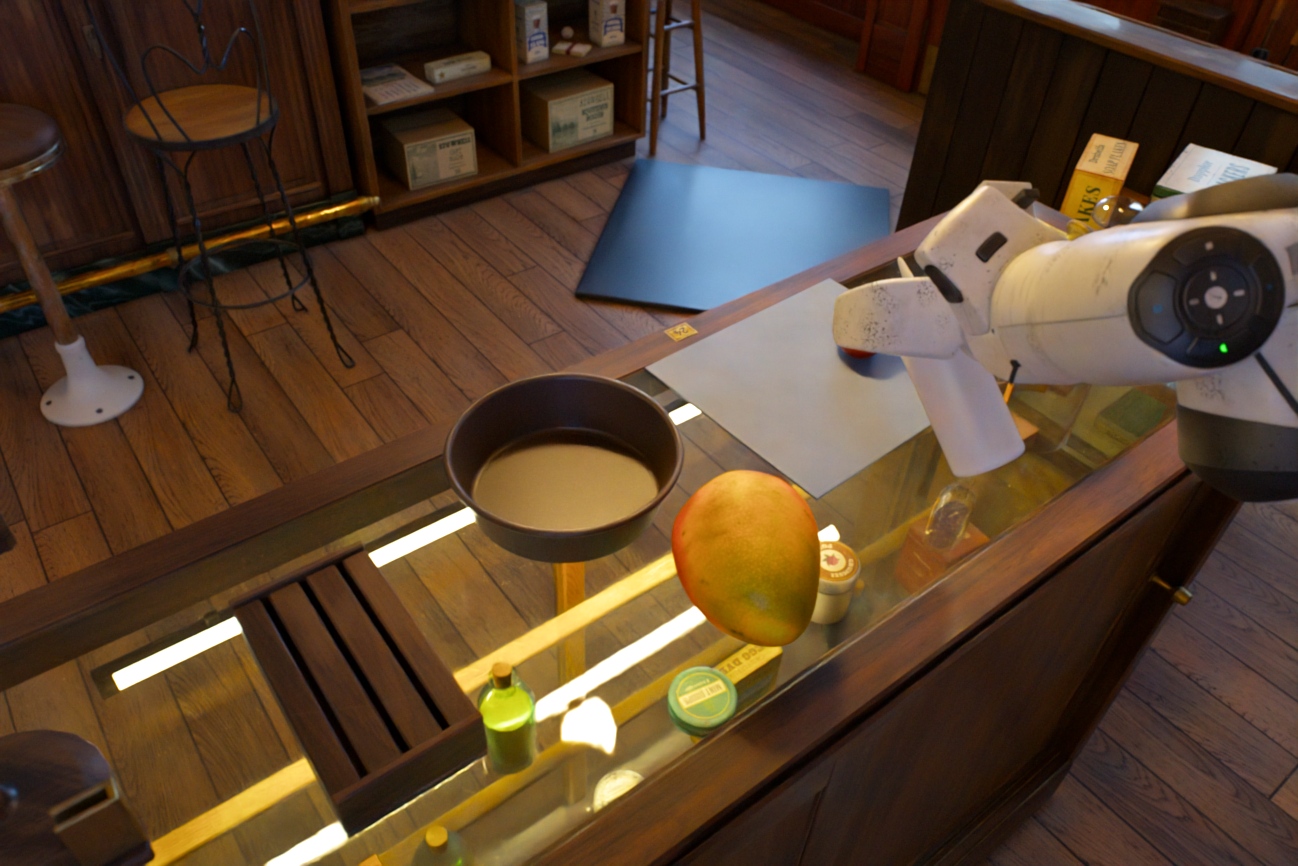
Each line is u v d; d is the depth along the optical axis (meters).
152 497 2.315
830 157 3.880
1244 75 1.681
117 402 2.544
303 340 2.815
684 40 4.843
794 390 1.005
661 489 0.880
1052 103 1.972
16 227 2.223
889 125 4.142
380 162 3.460
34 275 2.307
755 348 1.059
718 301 3.014
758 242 3.301
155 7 2.542
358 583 0.738
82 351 2.482
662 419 0.881
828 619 1.128
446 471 0.813
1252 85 1.649
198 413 2.553
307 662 0.682
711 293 3.047
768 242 3.304
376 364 2.742
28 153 2.053
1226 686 2.018
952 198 2.266
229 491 2.340
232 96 2.328
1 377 2.636
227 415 2.551
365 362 2.747
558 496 0.877
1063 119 1.966
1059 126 1.979
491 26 3.229
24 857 0.593
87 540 2.205
